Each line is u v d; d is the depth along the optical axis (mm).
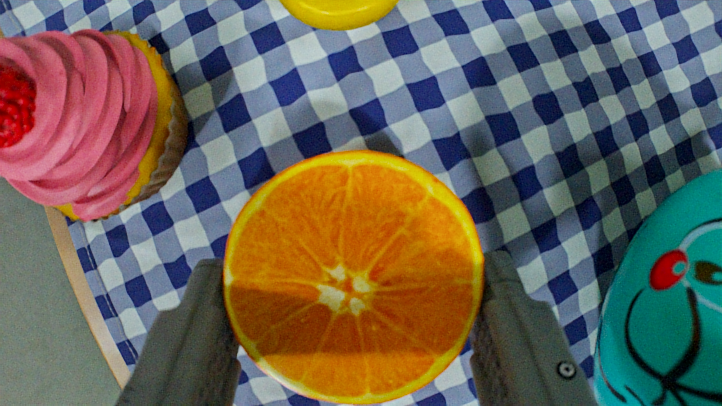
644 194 128
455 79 128
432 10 127
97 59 82
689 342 63
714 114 127
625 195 128
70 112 75
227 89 129
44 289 205
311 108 128
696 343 62
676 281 70
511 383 69
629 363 77
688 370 62
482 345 98
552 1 127
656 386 68
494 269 99
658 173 128
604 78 127
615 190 128
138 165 98
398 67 128
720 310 60
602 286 129
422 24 128
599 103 127
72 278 132
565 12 127
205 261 105
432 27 128
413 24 128
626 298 86
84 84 79
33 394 169
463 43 128
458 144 128
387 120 128
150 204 129
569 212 128
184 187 129
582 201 128
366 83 128
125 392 64
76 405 189
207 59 128
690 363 62
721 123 127
